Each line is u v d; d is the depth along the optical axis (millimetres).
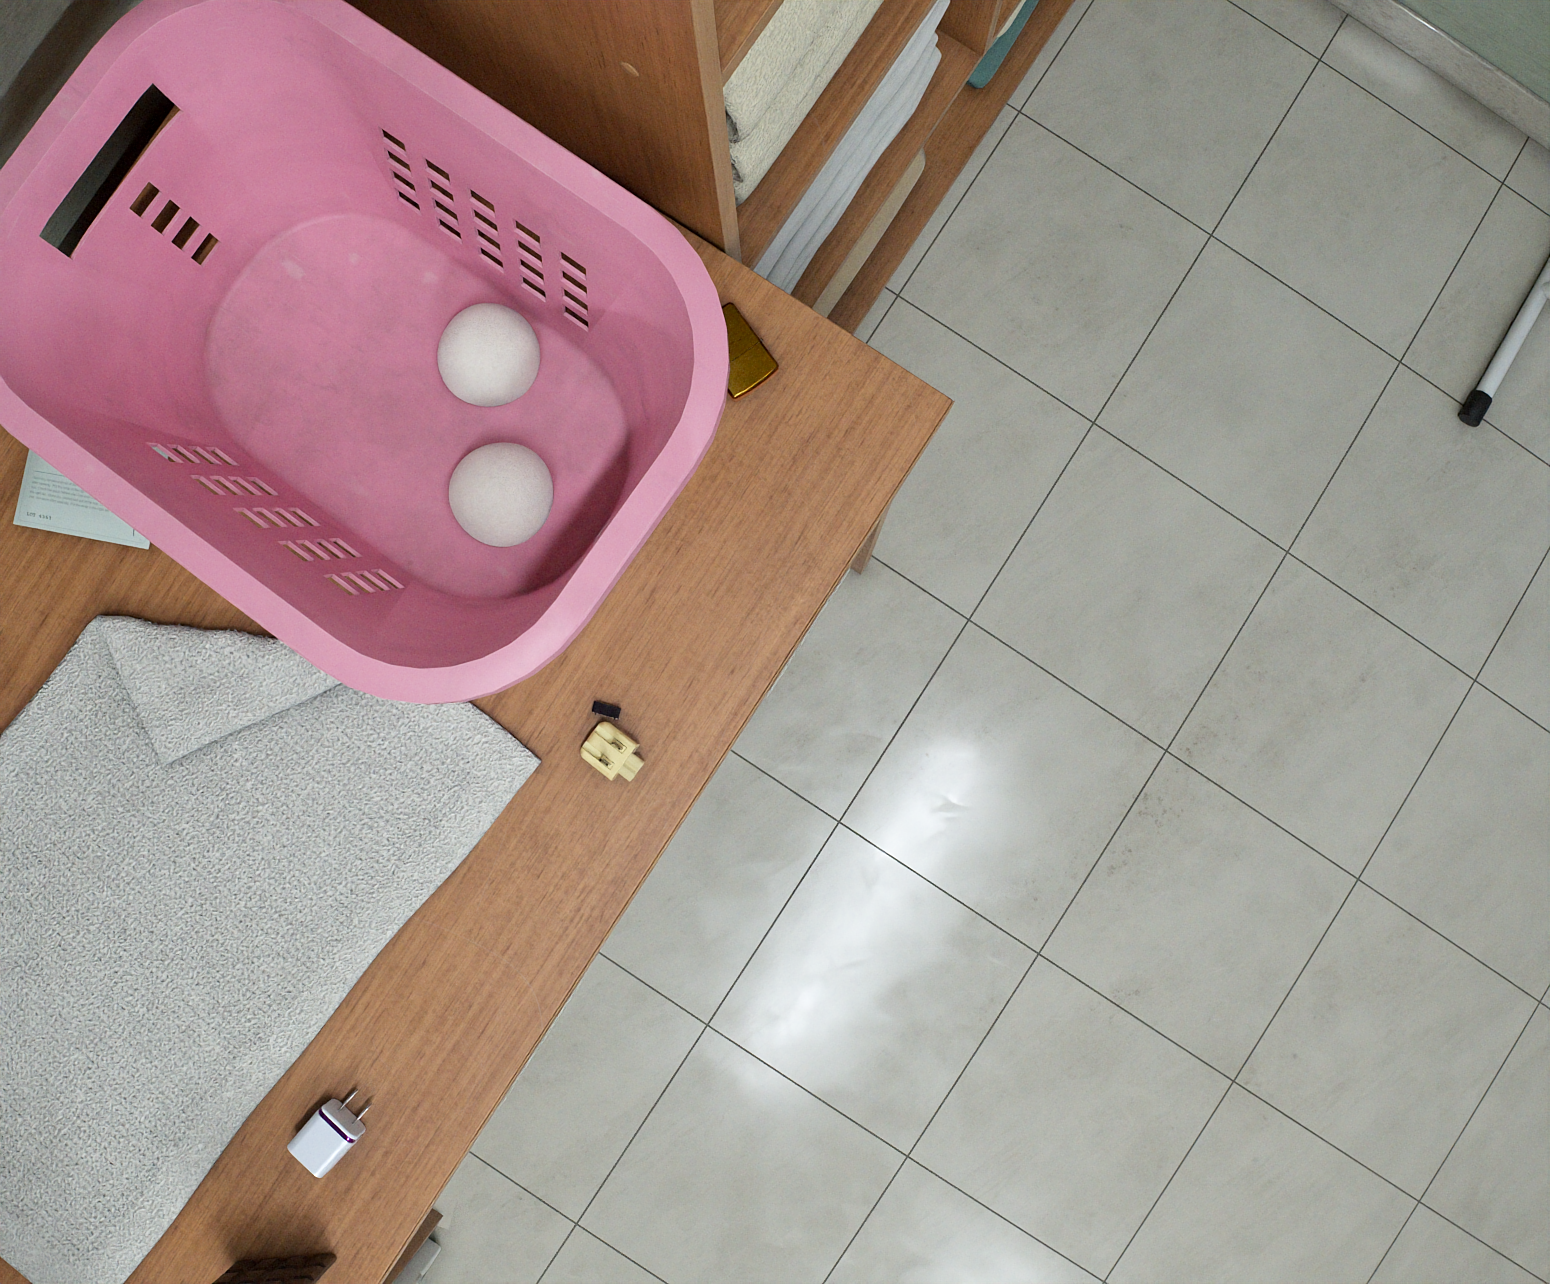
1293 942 1841
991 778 1858
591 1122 1828
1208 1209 1816
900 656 1869
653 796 962
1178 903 1845
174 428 913
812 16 953
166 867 955
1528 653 1867
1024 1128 1825
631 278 830
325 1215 942
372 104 846
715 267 987
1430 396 1892
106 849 956
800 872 1850
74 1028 946
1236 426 1890
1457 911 1843
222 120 878
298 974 949
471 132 798
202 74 841
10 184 788
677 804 961
